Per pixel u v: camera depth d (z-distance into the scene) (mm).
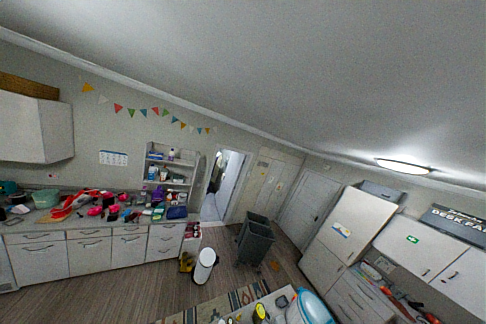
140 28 395
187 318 1307
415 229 1349
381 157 1145
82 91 1204
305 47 273
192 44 391
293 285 1990
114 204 1463
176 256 1759
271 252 2485
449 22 167
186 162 1746
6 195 1173
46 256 1112
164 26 351
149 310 1281
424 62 226
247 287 1757
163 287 1484
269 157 2557
